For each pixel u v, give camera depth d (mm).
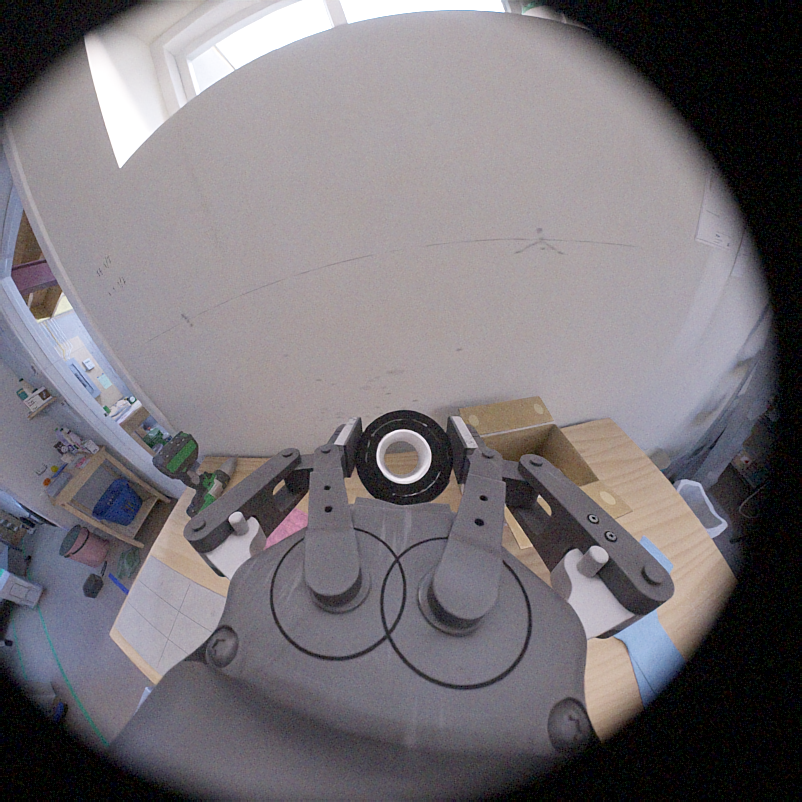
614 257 155
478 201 178
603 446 288
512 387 348
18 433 713
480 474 59
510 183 152
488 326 283
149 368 433
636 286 163
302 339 343
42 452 895
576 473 215
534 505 56
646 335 201
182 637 194
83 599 607
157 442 1538
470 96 94
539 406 297
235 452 631
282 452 89
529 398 314
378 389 394
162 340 372
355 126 142
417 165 165
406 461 460
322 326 324
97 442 1015
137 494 1254
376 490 98
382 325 312
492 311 267
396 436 120
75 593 625
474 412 336
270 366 388
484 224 194
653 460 377
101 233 215
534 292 233
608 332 230
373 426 111
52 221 172
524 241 193
